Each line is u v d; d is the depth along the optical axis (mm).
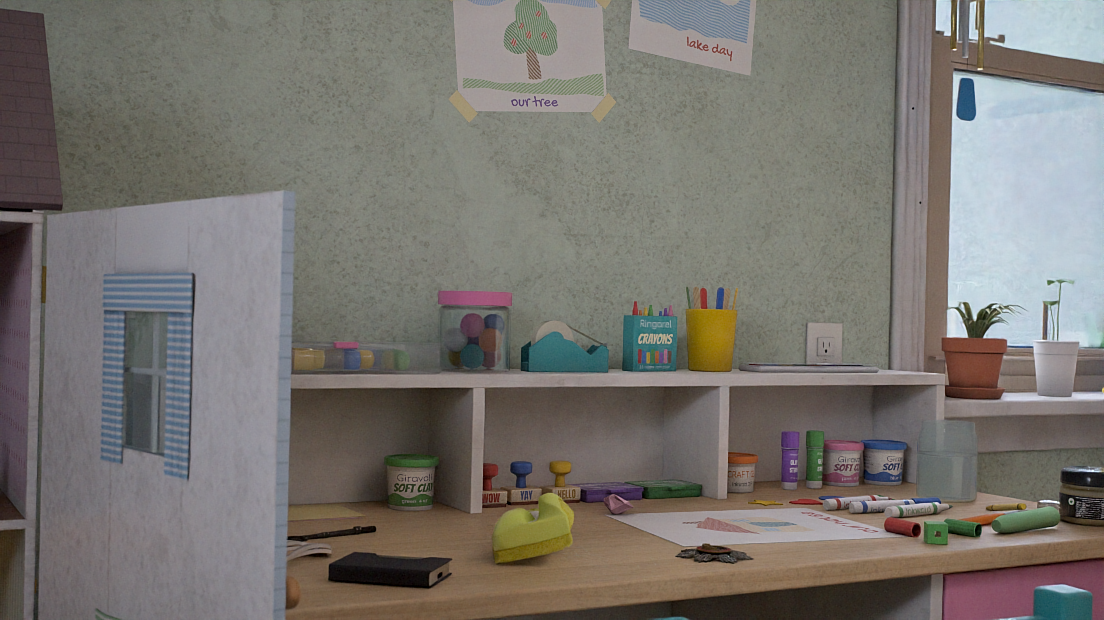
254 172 1586
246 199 867
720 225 1918
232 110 1573
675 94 1877
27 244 1141
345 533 1372
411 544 1333
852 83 2034
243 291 867
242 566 862
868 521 1559
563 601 1147
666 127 1870
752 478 1792
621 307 1838
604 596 1167
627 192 1840
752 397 1906
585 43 1804
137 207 989
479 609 1108
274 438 835
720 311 1769
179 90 1542
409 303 1685
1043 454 2248
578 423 1767
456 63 1712
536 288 1773
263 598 841
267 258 845
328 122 1630
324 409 1596
